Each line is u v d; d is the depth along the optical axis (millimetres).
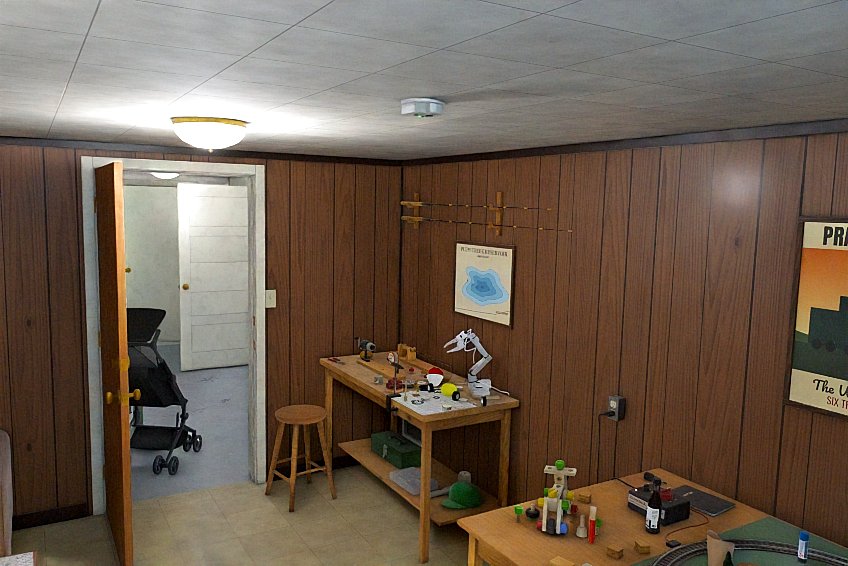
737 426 2546
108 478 3756
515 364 3698
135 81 1784
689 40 1224
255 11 1101
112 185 3042
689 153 2683
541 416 3526
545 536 2228
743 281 2502
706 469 2671
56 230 3678
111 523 3705
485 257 3891
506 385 3776
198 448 4965
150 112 2416
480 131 2784
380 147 3679
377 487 4406
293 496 4023
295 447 4043
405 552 3590
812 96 1777
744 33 1168
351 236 4569
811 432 2305
